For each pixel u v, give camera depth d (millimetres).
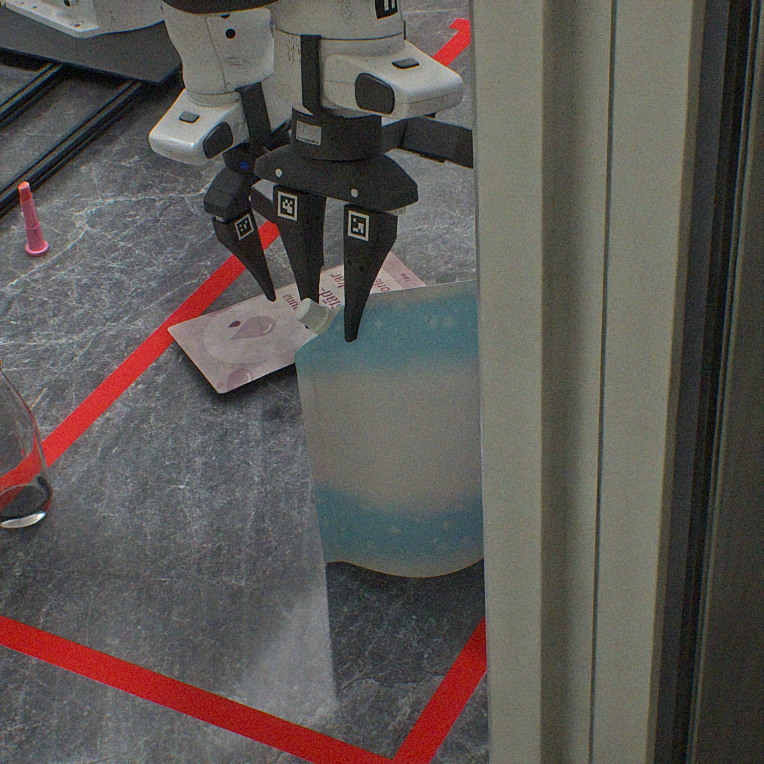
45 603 1385
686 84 271
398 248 1742
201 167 1883
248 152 1498
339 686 1301
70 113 1989
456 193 1815
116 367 1617
